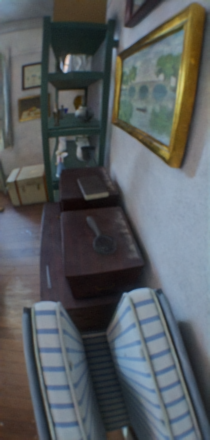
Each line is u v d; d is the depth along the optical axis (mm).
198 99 218
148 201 564
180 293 397
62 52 743
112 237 600
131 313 327
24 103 1628
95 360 696
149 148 414
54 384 181
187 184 342
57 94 1372
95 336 818
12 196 2106
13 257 1603
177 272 415
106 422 371
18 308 1204
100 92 1001
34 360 216
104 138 906
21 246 1724
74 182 808
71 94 1743
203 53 137
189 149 306
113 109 663
